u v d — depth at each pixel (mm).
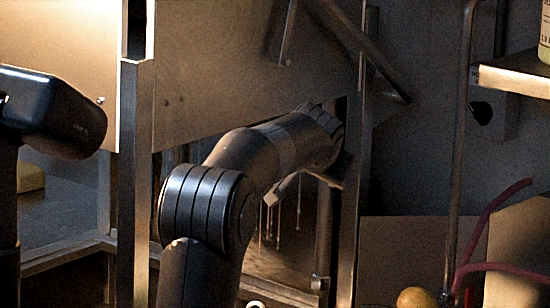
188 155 3107
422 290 2486
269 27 2536
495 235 2867
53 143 1632
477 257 2883
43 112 1611
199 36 2401
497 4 2806
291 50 2595
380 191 3012
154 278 3211
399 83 2780
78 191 3505
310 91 2658
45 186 3530
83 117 1640
